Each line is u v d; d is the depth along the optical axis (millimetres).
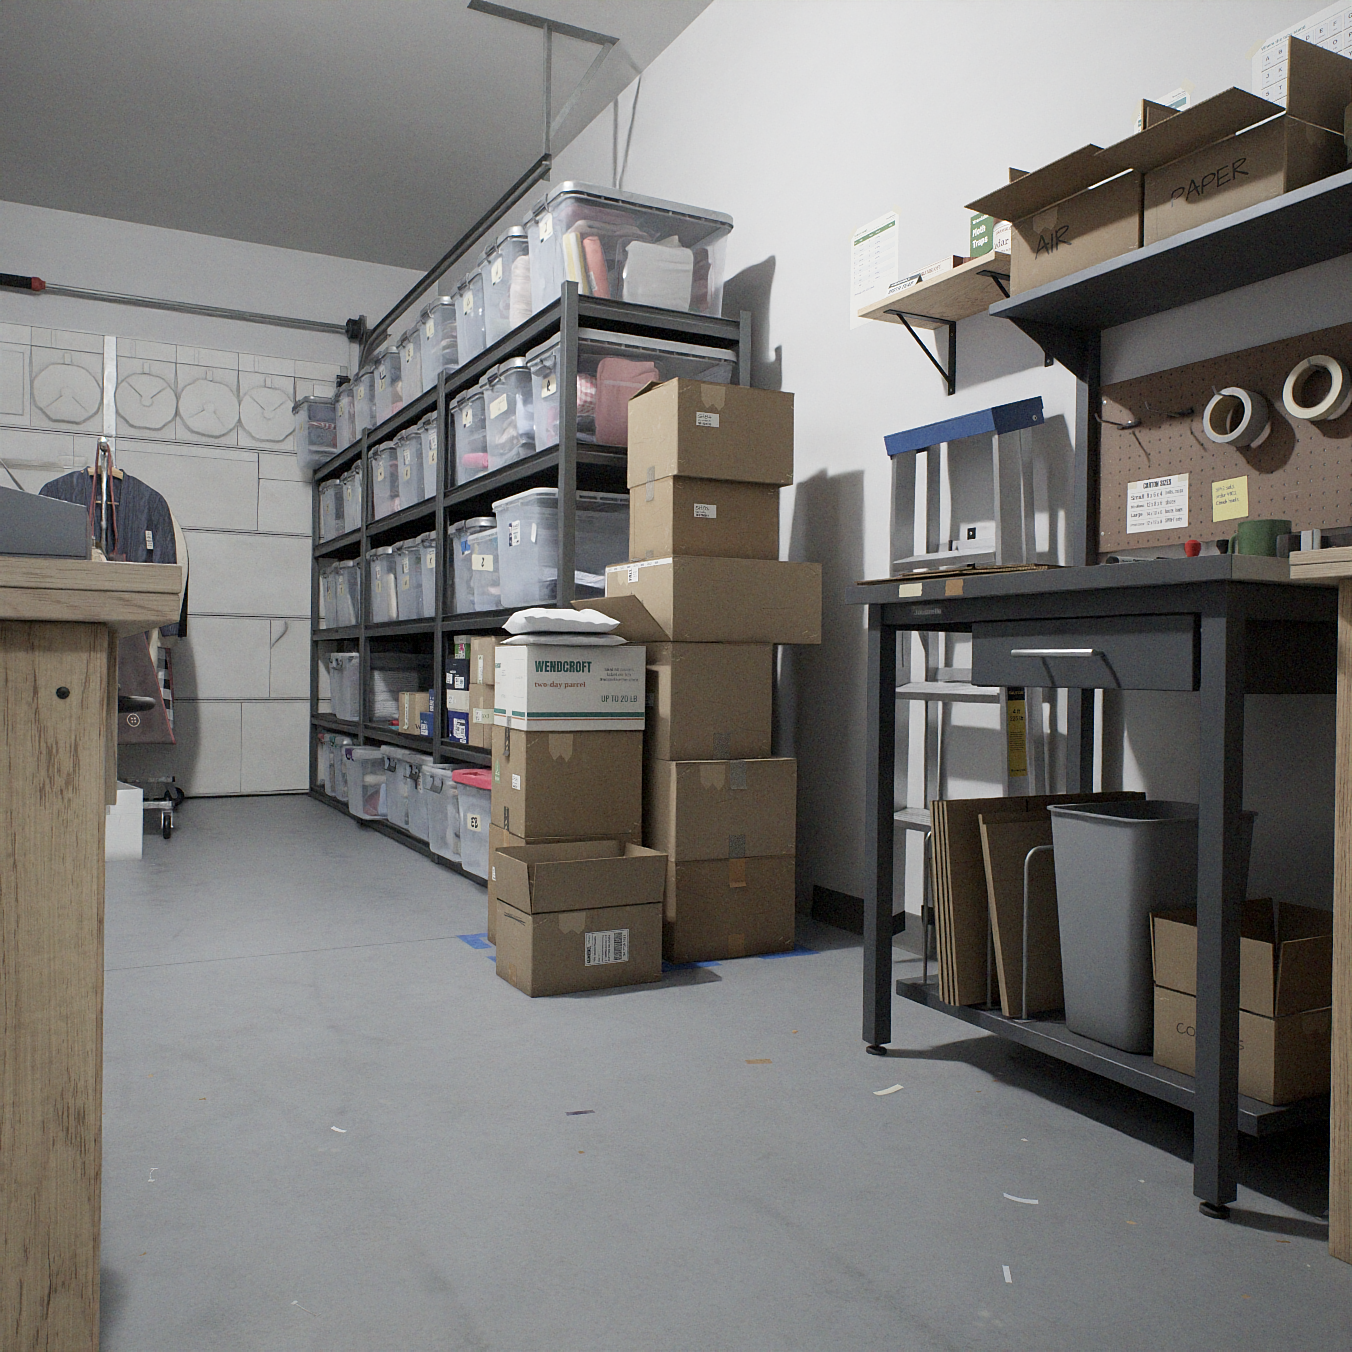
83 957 760
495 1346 1303
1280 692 1756
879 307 2915
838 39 3491
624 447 3473
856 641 3384
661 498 3177
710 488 3178
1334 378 2066
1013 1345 1318
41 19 4334
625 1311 1377
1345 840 1518
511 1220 1599
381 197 5940
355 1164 1771
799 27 3674
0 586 704
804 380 3631
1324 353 2123
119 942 3145
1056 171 2217
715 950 3042
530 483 4001
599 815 3025
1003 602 2009
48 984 752
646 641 3173
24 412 6063
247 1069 2178
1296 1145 1891
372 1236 1549
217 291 6524
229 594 6520
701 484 3165
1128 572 1727
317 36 4424
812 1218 1616
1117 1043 1940
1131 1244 1555
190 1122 1924
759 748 3148
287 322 6695
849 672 3413
